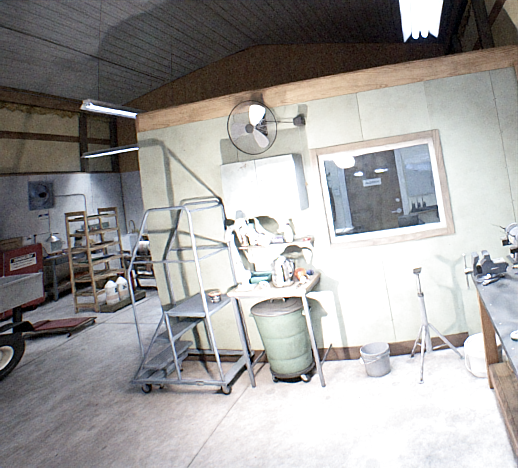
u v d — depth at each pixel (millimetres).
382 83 3475
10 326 3281
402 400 2394
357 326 3207
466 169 3332
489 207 3276
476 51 3451
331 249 3303
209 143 3516
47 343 3814
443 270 3230
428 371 2771
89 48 5826
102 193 7768
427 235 3267
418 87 3453
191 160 3507
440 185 3318
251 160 3185
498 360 2370
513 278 2287
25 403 2705
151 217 3461
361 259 3288
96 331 4050
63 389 2814
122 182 8525
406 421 2131
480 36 4677
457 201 3302
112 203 8045
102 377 2938
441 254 3250
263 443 2009
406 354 3133
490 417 2025
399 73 3477
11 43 4737
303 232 3351
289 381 2816
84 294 4855
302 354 2831
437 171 3377
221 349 3238
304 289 2801
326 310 3244
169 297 3342
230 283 3328
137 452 2010
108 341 3730
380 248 3303
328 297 3259
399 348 3145
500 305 1903
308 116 3484
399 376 2756
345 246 3299
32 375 3131
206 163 3493
